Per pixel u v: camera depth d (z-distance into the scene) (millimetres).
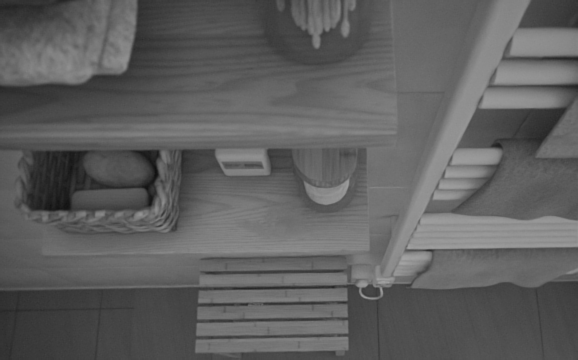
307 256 1379
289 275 1316
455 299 1769
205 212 619
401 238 930
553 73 429
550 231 910
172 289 1753
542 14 475
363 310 1752
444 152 578
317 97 326
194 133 318
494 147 631
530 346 1735
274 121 321
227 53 332
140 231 608
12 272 1498
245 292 1302
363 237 617
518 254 1073
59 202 592
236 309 1291
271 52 333
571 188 649
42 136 316
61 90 322
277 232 615
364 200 628
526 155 583
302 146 336
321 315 1292
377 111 324
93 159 590
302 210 623
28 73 240
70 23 243
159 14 338
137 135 317
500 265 1105
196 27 336
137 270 1505
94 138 319
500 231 907
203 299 1295
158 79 326
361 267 1489
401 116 653
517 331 1747
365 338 1728
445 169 632
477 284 1314
